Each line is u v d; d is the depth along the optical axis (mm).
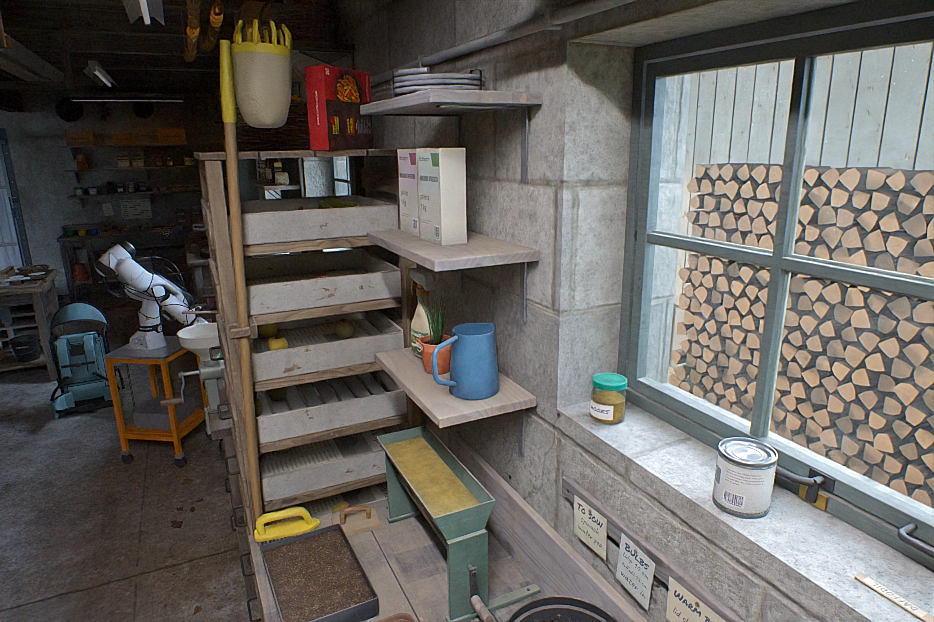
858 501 813
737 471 836
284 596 1266
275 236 1640
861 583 715
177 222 7965
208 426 2374
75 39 4232
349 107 1629
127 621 2333
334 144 1587
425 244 1270
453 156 1213
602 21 937
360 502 2136
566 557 1206
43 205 7420
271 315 1683
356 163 2151
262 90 1390
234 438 2017
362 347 1834
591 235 1149
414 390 1315
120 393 4165
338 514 1621
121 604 2423
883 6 698
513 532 1417
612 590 1097
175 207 8105
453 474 1371
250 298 1650
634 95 1105
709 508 874
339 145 1607
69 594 2474
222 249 1546
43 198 7402
